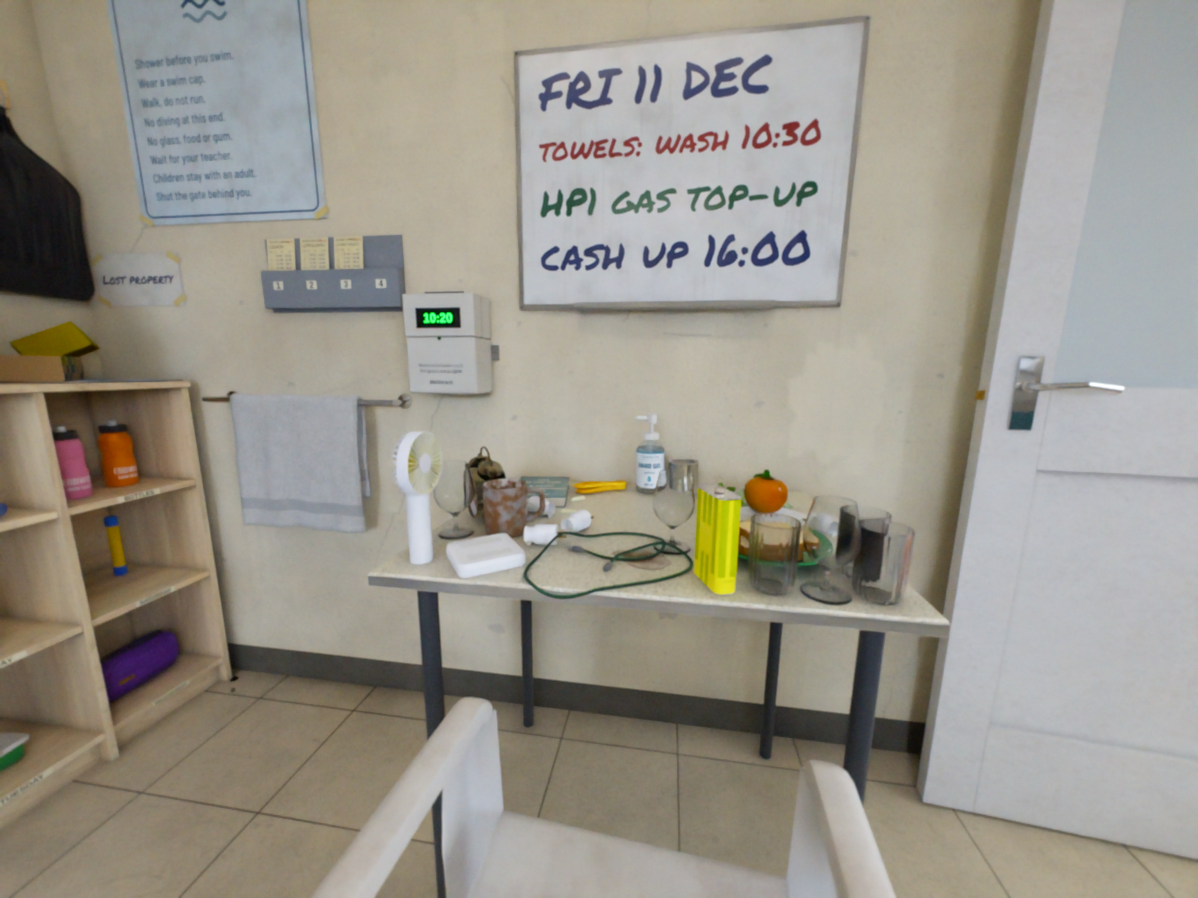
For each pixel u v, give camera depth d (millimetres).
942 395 1089
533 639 1381
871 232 1052
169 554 1465
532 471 1285
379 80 1161
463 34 1112
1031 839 1032
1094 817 1021
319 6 1152
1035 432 922
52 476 1073
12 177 1194
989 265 1028
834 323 1098
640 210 1107
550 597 642
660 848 603
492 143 1146
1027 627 999
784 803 1110
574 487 1185
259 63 1197
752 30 1007
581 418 1236
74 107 1304
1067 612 976
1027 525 966
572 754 1244
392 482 1360
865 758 661
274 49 1184
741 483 1200
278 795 1120
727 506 598
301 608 1494
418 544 707
